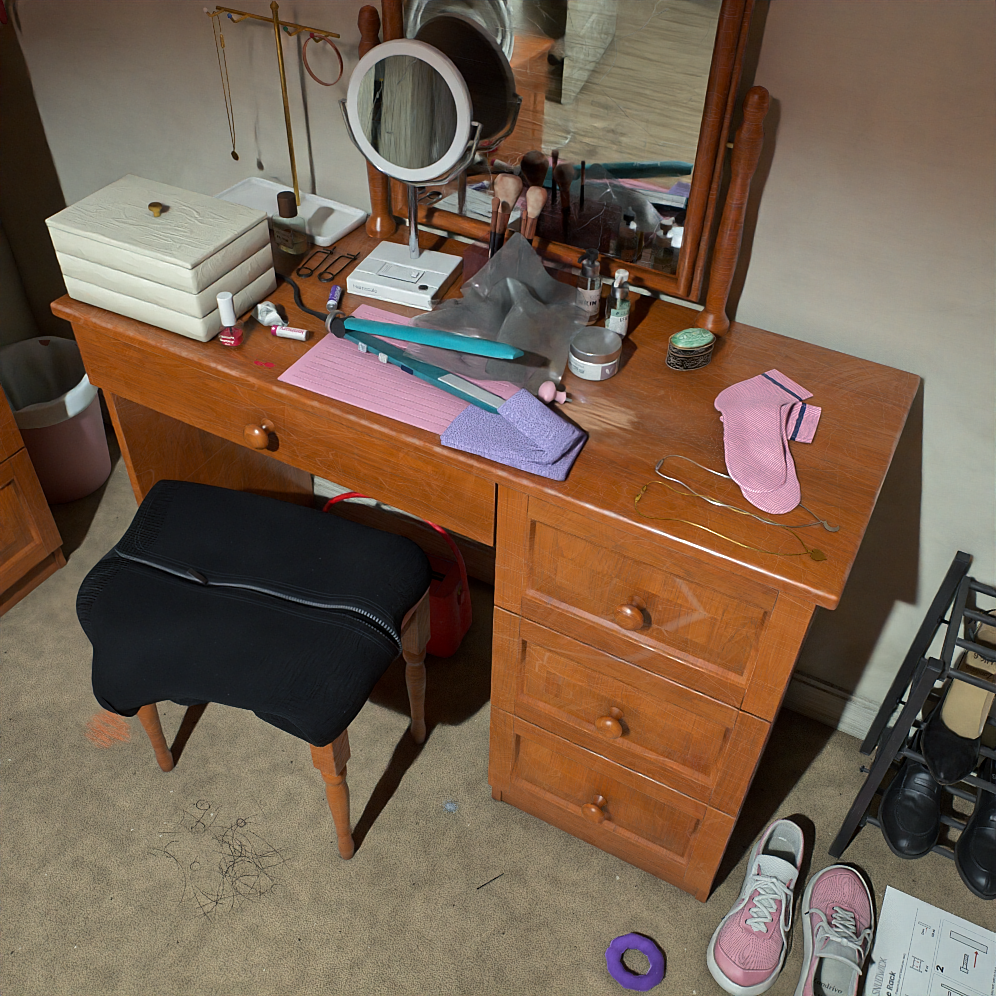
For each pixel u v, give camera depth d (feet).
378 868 5.101
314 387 3.991
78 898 4.934
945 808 5.451
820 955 4.535
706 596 3.606
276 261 4.745
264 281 4.431
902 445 4.533
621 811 4.747
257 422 4.257
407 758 5.588
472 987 4.677
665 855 4.801
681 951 4.831
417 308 4.471
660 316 4.482
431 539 6.604
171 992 4.617
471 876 5.084
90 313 4.363
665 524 3.475
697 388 4.081
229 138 5.382
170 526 4.759
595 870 5.128
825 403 4.031
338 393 3.966
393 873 5.083
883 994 4.703
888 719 5.565
